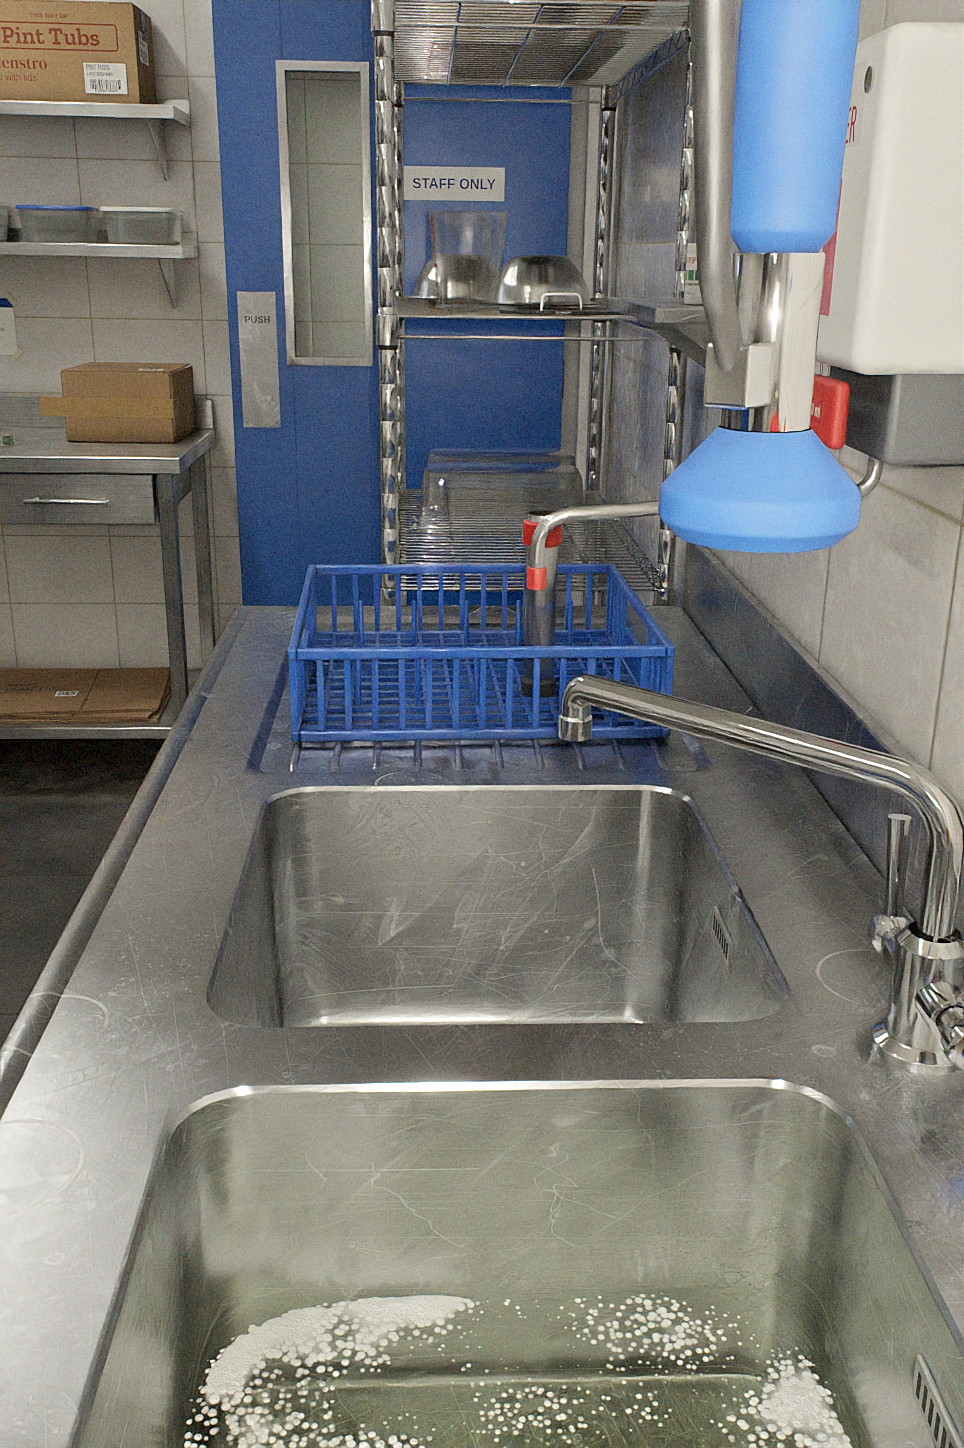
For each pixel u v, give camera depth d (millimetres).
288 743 1389
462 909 1300
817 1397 776
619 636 1688
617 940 1317
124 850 1114
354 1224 835
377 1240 839
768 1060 838
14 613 3943
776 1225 843
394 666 1624
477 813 1272
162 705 3632
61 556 3894
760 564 1536
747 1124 826
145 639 3985
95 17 3242
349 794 1260
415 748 1372
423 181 3471
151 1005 890
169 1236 754
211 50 3486
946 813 796
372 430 3671
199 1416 760
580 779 1284
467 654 1363
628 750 1381
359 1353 803
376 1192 829
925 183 857
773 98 396
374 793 1261
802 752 852
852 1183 773
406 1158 822
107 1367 615
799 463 424
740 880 1079
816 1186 818
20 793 3578
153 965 940
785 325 418
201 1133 796
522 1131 820
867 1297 745
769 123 399
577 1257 849
